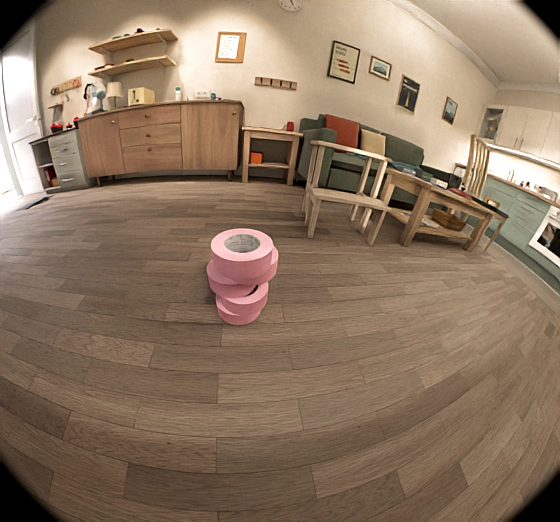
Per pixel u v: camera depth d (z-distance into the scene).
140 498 0.108
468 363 0.388
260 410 0.301
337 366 0.401
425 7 0.703
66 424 0.148
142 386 0.283
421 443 0.230
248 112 1.639
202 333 0.430
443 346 0.450
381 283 0.695
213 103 1.227
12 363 0.158
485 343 0.446
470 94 1.462
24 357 0.191
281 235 0.915
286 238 0.896
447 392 0.322
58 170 1.126
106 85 1.053
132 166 1.390
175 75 1.234
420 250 1.021
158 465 0.169
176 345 0.386
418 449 0.220
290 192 1.625
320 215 1.227
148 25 0.786
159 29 0.776
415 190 0.902
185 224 0.896
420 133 1.907
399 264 0.838
